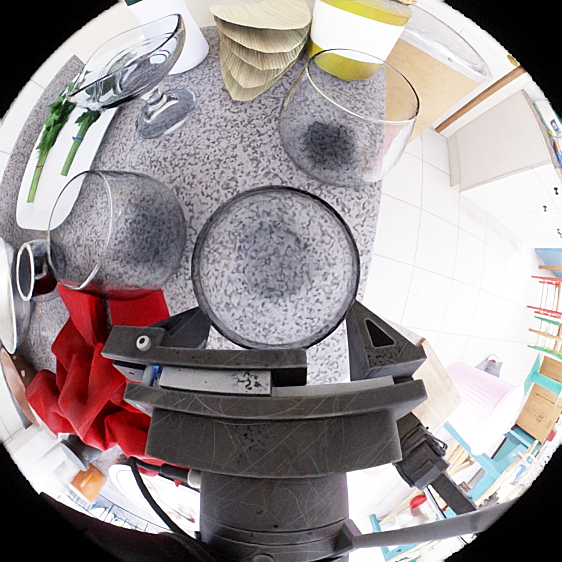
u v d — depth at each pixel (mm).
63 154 162
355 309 116
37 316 182
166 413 57
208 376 67
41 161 149
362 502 1290
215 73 168
